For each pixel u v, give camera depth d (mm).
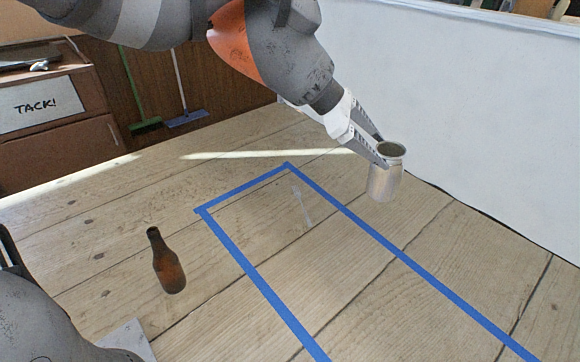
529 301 742
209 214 946
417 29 904
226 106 2984
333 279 777
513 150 838
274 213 956
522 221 896
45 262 797
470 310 720
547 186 809
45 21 1761
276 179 1089
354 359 631
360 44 1083
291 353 638
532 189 841
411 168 1125
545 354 648
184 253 830
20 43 1723
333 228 913
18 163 1559
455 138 955
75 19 265
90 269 784
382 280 778
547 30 660
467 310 720
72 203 971
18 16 1675
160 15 295
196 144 1256
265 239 874
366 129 566
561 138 744
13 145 1506
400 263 820
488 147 880
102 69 2084
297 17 375
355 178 1104
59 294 729
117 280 761
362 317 701
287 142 1284
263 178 1091
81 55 1629
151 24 298
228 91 2908
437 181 1072
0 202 967
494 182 915
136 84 2290
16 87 1418
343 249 852
